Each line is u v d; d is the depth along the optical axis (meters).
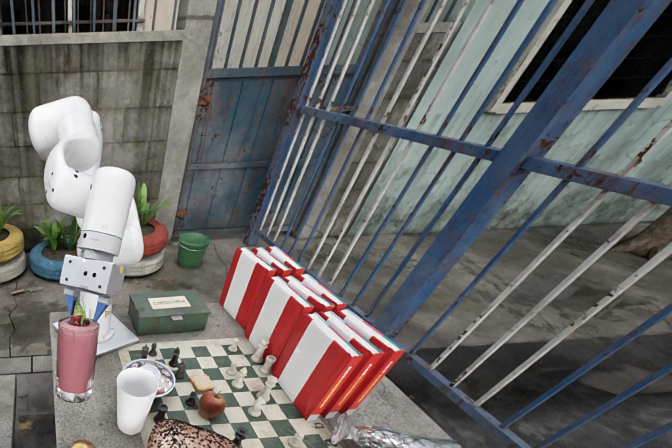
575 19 1.187
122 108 2.465
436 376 1.681
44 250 2.865
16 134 2.530
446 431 1.635
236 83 2.457
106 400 0.883
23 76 2.309
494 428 1.466
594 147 1.163
